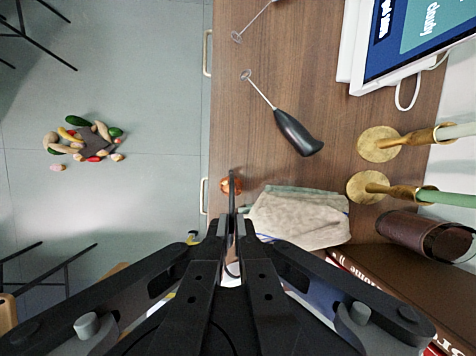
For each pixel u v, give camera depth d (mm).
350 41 268
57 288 1131
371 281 226
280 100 284
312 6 268
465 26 165
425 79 298
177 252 80
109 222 1096
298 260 76
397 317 50
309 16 270
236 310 52
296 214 257
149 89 1006
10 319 675
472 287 213
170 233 1137
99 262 1128
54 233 1080
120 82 989
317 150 260
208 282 58
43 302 1137
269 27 267
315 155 302
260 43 270
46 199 1047
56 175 1033
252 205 301
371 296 58
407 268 252
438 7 182
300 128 256
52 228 1074
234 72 273
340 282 63
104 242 1112
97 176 1051
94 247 1111
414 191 221
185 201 1115
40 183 1032
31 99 966
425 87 300
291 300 57
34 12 911
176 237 1144
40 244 1071
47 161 1018
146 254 1145
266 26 267
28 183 1027
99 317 54
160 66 993
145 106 1017
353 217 325
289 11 266
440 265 263
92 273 1135
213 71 270
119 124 1020
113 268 1066
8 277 1096
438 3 182
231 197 129
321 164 305
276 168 300
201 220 1141
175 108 1031
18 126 980
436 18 184
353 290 60
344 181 313
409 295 196
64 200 1056
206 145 1075
